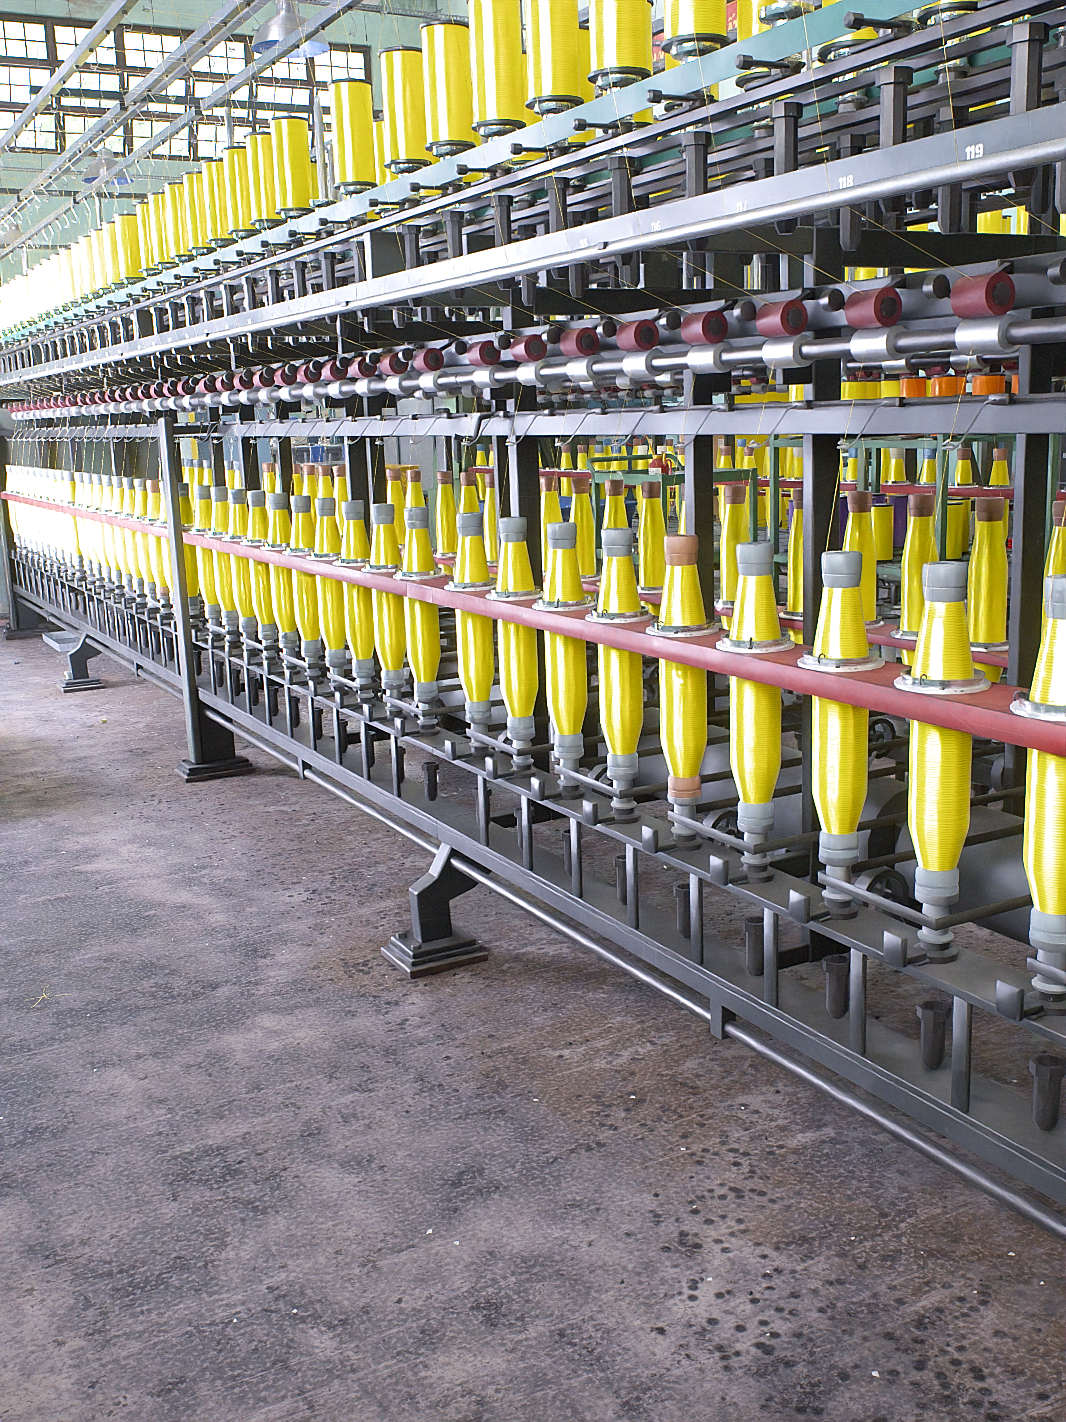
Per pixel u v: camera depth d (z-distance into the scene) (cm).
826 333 191.9
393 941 282.1
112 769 447.0
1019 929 193.5
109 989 272.9
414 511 274.7
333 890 325.2
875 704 158.8
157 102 395.3
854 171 137.7
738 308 179.8
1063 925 144.7
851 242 175.6
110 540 518.8
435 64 219.2
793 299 183.6
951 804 156.4
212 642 399.0
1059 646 138.8
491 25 203.9
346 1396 157.2
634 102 175.4
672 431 212.0
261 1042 247.3
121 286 424.6
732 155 187.8
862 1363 159.5
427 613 278.4
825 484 196.3
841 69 140.7
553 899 237.6
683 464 653.2
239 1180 202.7
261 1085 231.3
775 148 154.7
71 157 457.6
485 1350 164.0
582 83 225.0
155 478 760.3
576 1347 164.0
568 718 231.1
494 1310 171.3
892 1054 171.5
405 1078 231.9
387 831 369.4
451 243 227.0
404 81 233.4
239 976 277.0
